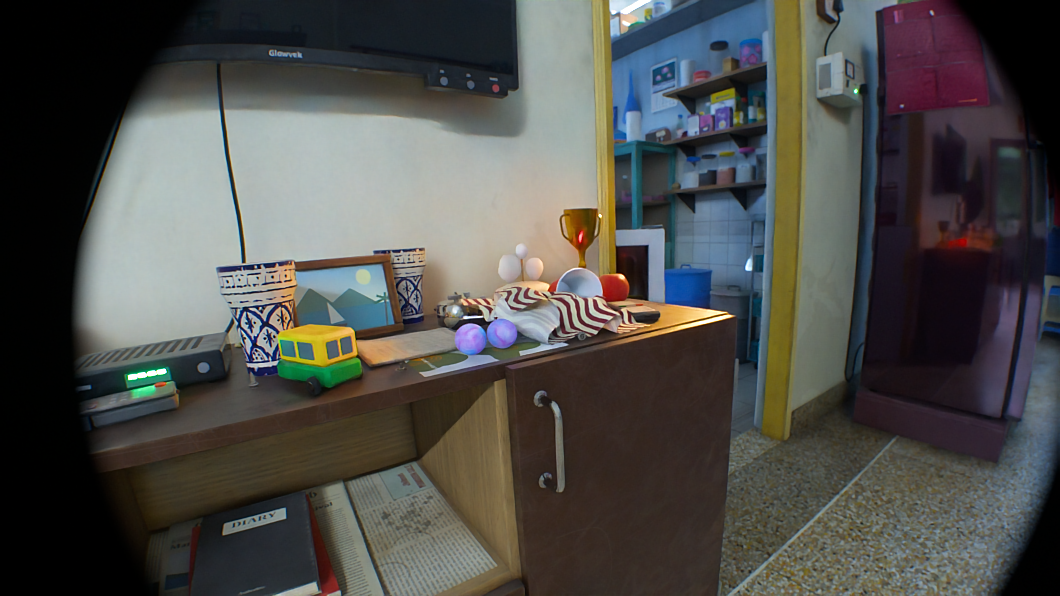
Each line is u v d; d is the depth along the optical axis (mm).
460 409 564
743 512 1306
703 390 658
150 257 532
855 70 1486
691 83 2853
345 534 570
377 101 685
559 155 910
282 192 626
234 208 590
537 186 890
